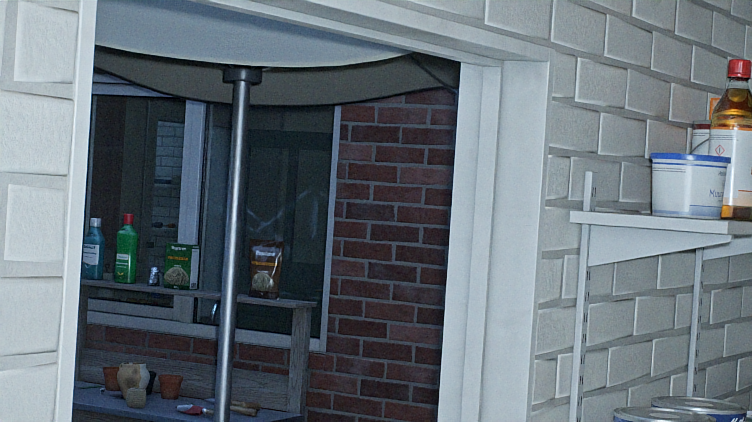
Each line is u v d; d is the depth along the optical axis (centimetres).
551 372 233.9
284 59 279.1
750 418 266.4
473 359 229.1
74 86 134.0
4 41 126.2
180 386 634.2
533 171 226.2
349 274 611.5
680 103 280.1
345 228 612.6
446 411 232.2
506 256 228.0
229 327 367.2
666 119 274.6
